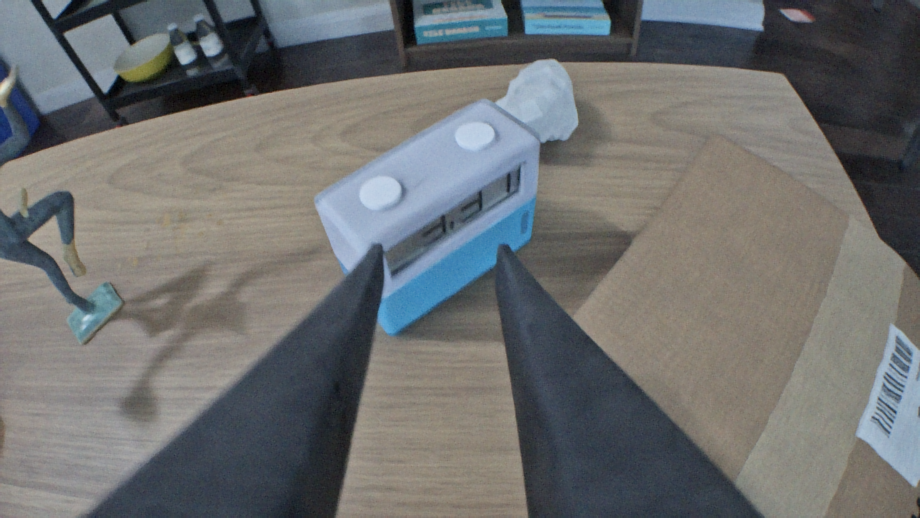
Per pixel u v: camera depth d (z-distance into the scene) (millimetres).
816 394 181
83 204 355
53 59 1810
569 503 64
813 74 1248
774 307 205
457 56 1535
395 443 221
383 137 314
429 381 231
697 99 281
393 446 220
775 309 204
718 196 240
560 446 73
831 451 168
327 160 314
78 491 241
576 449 70
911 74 1174
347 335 106
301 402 84
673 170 258
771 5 1472
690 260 226
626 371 209
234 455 73
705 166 251
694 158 255
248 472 70
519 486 201
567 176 270
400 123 317
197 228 310
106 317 289
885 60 1232
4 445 265
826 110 1164
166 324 279
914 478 146
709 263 223
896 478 150
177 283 292
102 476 242
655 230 238
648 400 79
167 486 67
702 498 58
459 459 212
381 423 226
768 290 209
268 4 1644
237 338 264
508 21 1496
